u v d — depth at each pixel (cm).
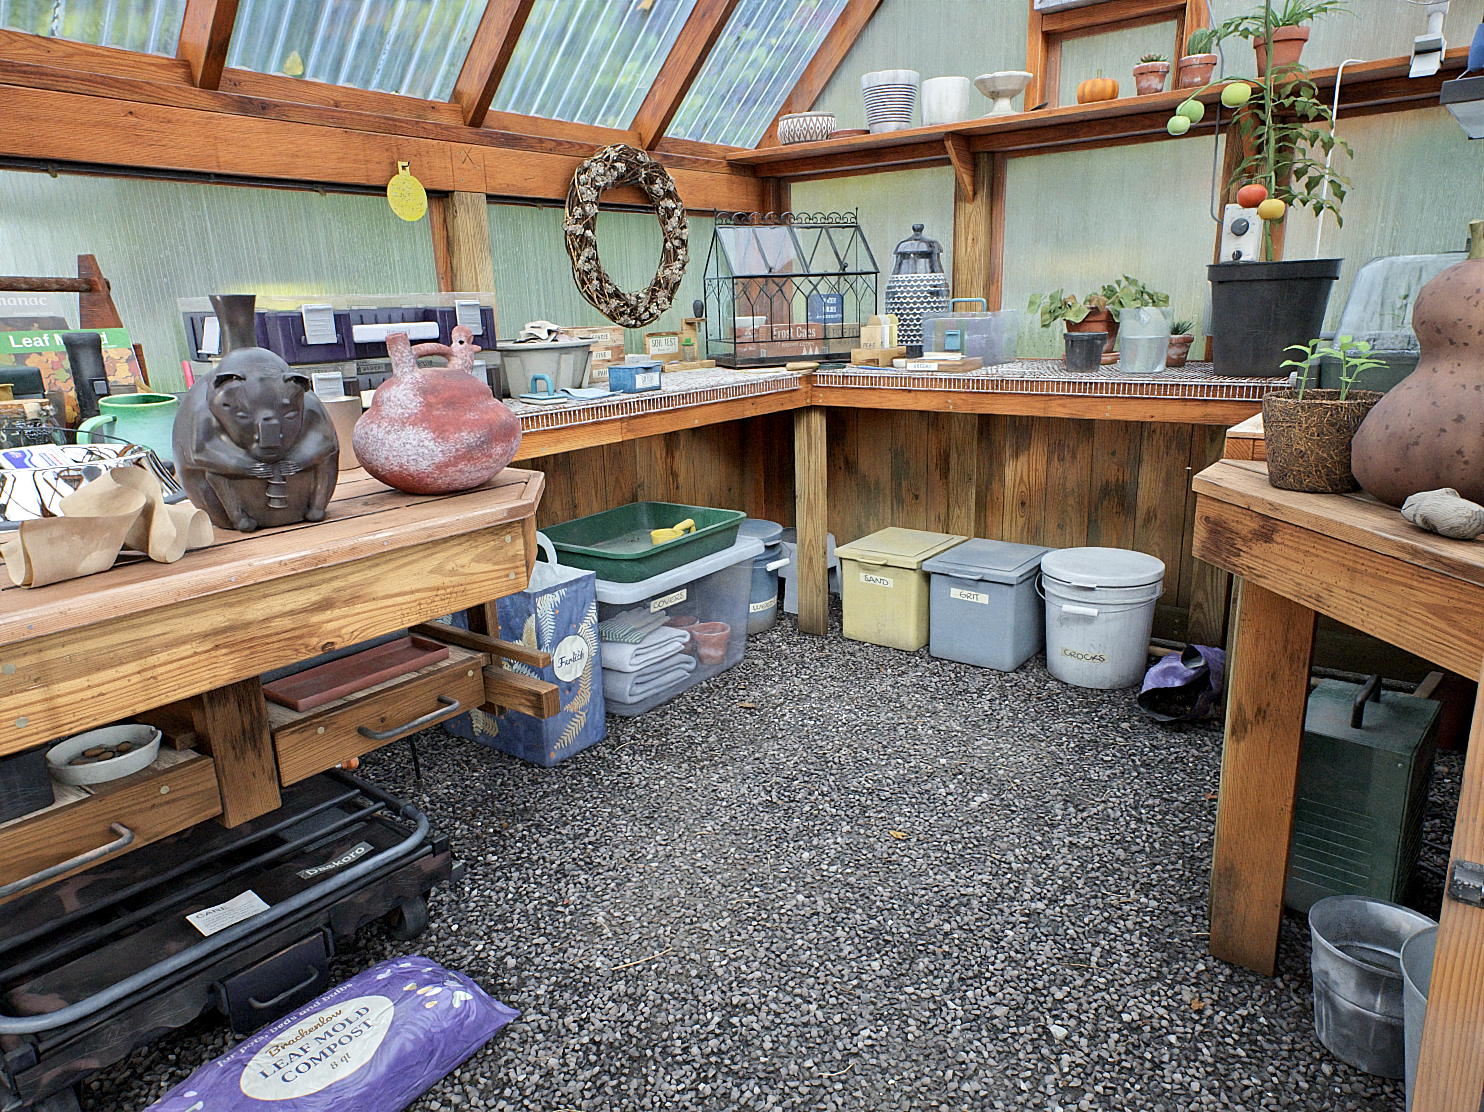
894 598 284.6
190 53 189.5
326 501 101.2
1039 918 166.6
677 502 329.4
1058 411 237.4
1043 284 286.6
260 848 163.3
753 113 319.5
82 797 97.9
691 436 330.5
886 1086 132.3
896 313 285.1
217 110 193.9
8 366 138.8
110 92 179.9
